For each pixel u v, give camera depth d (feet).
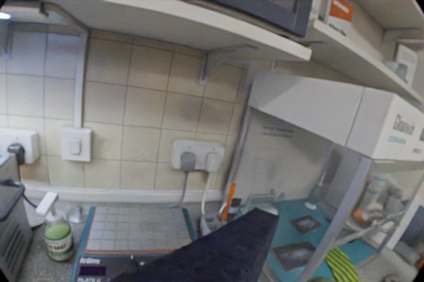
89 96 1.442
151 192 1.914
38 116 1.340
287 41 0.921
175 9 0.711
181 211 1.545
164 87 1.626
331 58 1.761
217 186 2.178
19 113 1.272
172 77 1.620
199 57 1.636
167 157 1.855
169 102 1.685
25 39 1.120
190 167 1.710
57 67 1.282
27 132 1.294
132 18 0.856
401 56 2.113
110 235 1.143
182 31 1.000
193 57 1.619
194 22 0.775
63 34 1.219
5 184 0.812
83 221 1.432
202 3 0.798
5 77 1.145
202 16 0.754
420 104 2.244
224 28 0.801
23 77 1.204
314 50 1.677
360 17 2.108
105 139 1.600
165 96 1.655
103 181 1.716
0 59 1.086
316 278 0.718
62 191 1.567
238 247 0.193
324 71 2.184
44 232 1.030
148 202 1.902
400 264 1.494
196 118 1.820
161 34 1.195
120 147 1.669
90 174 1.651
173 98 1.684
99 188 1.724
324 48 1.512
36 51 1.183
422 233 1.662
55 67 1.277
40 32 1.148
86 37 1.260
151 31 1.139
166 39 1.372
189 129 1.834
